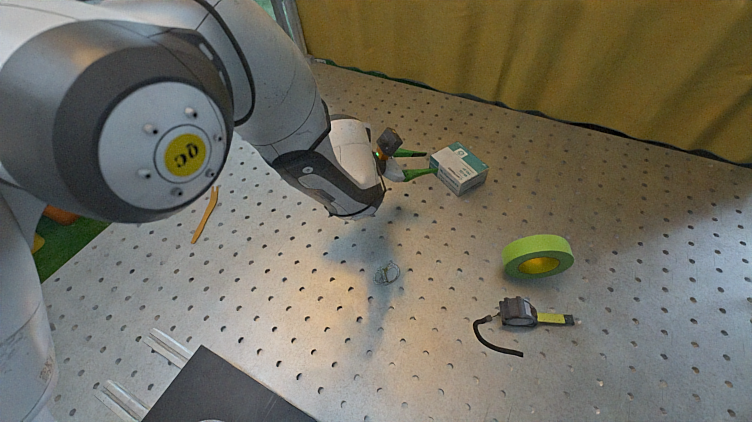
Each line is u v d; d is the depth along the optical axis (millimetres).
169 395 587
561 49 885
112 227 866
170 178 162
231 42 224
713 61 747
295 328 681
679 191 834
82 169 135
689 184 851
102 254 817
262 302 719
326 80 1223
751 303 661
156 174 155
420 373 618
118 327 703
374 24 1096
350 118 530
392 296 711
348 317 689
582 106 961
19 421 199
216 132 180
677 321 648
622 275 710
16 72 126
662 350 619
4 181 183
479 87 1078
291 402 601
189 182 174
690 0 702
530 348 633
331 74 1245
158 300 735
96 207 149
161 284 758
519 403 581
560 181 875
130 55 140
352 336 665
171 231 847
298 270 760
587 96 933
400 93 1149
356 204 495
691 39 744
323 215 851
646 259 729
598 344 631
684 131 888
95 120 131
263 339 671
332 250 787
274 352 655
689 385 583
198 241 824
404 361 632
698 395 573
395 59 1140
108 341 687
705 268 709
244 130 316
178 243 824
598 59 851
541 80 965
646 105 884
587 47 841
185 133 159
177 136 156
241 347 664
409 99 1125
